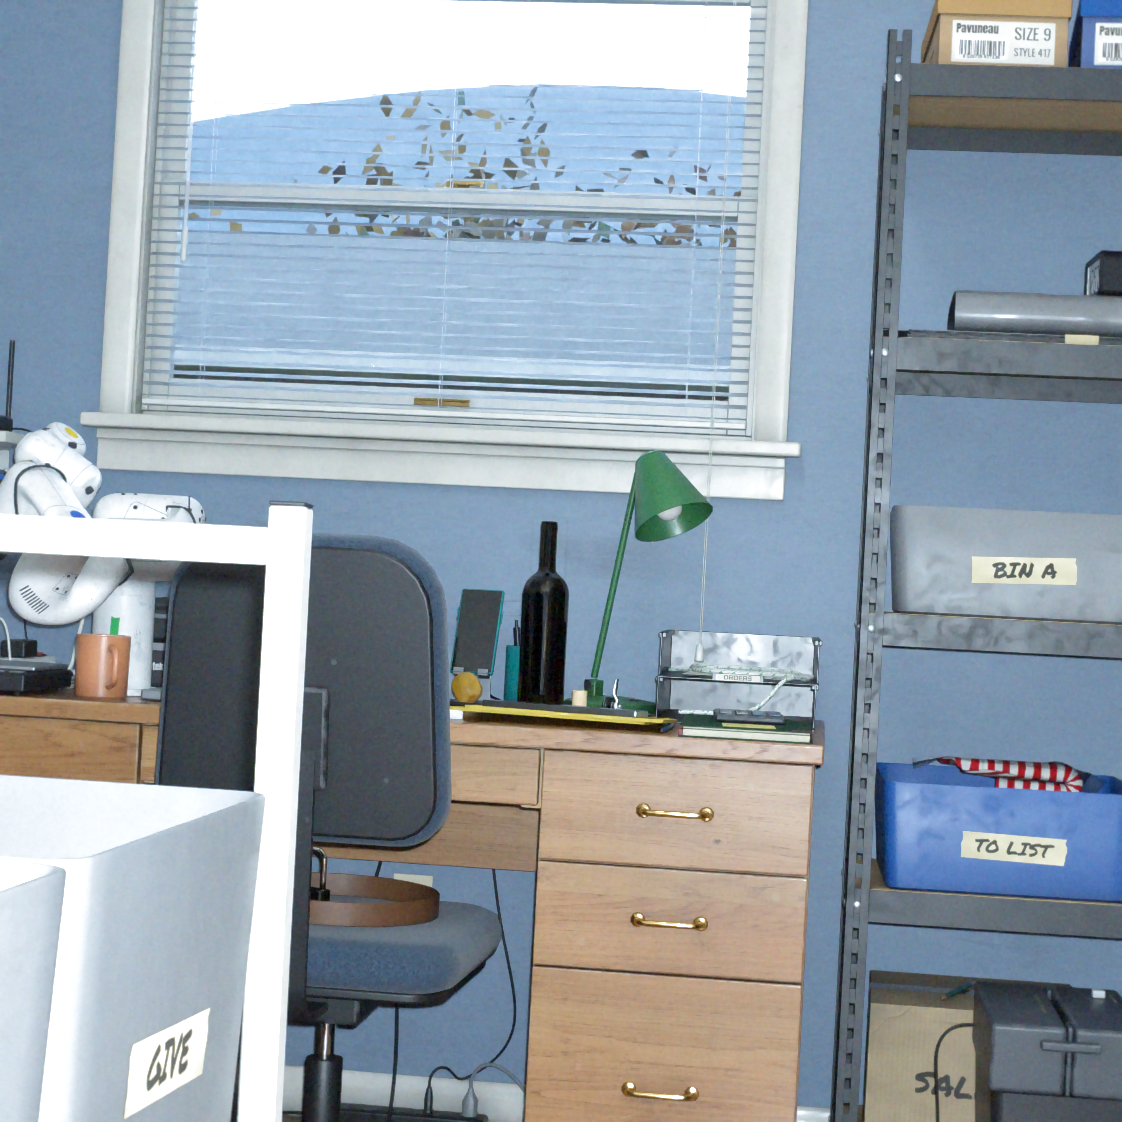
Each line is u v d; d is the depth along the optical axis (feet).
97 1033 3.644
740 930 10.139
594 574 12.430
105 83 12.826
